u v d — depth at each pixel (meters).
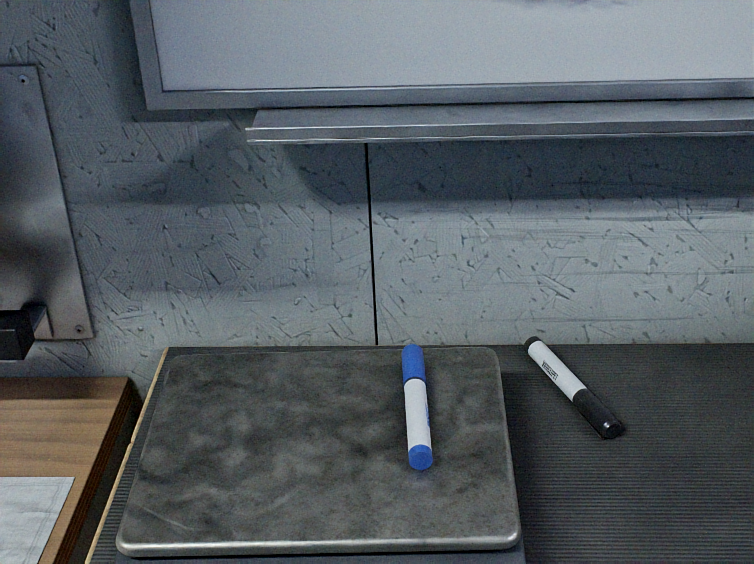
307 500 0.767
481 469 0.787
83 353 1.049
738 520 0.803
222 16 0.855
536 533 0.801
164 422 0.848
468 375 0.883
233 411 0.856
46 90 0.908
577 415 0.914
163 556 0.741
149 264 0.992
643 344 0.997
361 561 0.739
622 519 0.809
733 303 0.983
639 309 0.991
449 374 0.885
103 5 0.868
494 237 0.960
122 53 0.888
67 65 0.896
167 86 0.888
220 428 0.839
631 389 0.941
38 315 1.001
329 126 0.829
